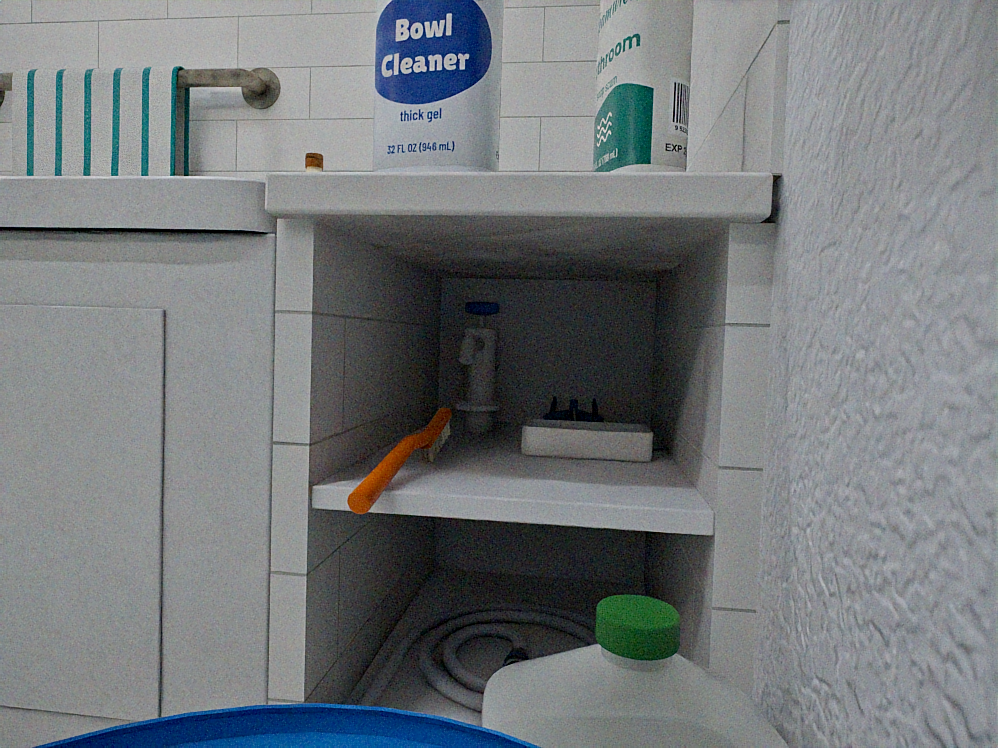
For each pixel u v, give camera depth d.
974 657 0.209
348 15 1.256
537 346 0.921
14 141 1.271
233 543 0.509
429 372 0.881
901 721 0.253
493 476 0.557
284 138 1.281
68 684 0.529
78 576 0.524
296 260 0.492
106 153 1.248
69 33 1.331
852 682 0.298
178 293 0.507
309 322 0.493
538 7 1.210
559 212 0.445
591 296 0.909
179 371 0.510
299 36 1.270
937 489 0.234
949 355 0.230
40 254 0.521
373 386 0.645
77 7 1.327
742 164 0.516
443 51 0.489
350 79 1.260
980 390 0.211
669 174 0.434
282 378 0.497
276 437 0.499
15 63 1.349
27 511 0.528
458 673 0.632
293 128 1.278
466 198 0.452
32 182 0.506
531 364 0.923
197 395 0.508
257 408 0.502
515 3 1.215
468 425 0.819
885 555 0.271
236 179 0.491
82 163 1.255
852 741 0.296
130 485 0.515
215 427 0.507
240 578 0.509
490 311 0.811
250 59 1.284
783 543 0.404
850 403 0.312
